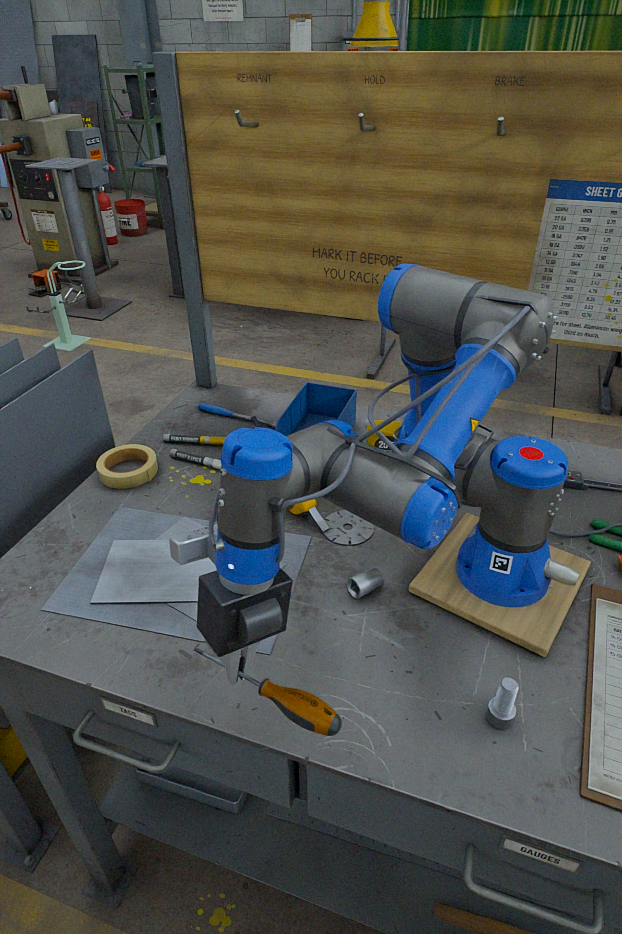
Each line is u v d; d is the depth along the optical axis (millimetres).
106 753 761
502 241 994
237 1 5803
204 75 1006
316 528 974
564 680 743
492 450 773
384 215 1033
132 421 2941
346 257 1096
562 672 752
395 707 716
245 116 1020
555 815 616
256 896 1323
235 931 1272
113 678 752
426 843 704
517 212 963
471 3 2446
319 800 733
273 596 609
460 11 2473
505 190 951
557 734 686
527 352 584
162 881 1348
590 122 867
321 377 3291
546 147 902
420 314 631
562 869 637
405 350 685
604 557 914
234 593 587
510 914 1117
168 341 3696
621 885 616
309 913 1297
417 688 736
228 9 5865
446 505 531
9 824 1299
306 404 1239
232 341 3686
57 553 933
